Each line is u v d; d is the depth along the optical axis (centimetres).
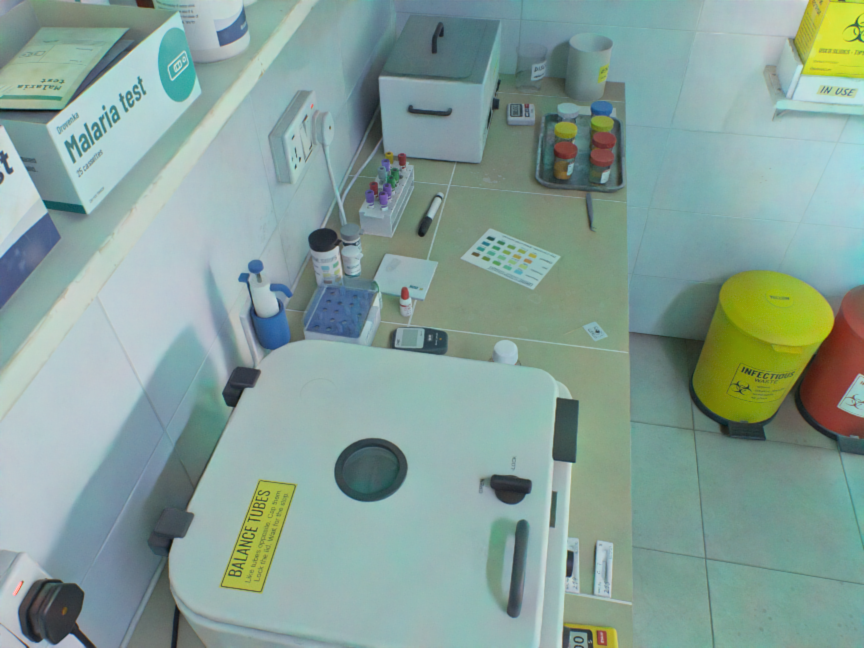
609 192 138.4
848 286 202.8
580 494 92.1
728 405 199.4
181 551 63.2
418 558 62.5
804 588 171.3
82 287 37.3
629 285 217.8
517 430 72.0
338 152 138.3
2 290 35.1
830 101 148.8
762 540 180.2
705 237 199.7
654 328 228.9
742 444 200.8
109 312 69.6
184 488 90.4
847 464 195.7
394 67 136.4
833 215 187.1
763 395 192.1
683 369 220.6
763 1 152.6
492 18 166.1
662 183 189.6
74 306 36.8
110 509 74.1
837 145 172.9
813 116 168.8
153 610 82.1
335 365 78.5
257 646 61.9
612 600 82.4
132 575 80.2
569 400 74.8
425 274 121.9
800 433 203.2
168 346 81.9
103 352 69.4
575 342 111.1
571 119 153.1
